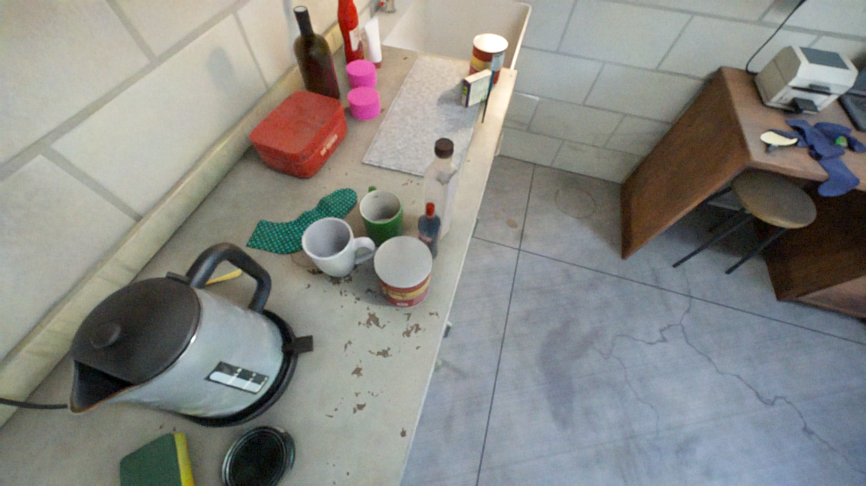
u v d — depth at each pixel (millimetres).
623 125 1625
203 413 392
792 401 1309
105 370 287
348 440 446
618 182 1929
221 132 698
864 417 1283
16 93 392
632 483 1151
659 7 1202
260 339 420
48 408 427
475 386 1310
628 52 1352
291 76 818
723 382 1341
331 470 428
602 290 1553
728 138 1132
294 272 582
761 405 1298
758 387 1334
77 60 438
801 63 1031
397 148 756
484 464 1170
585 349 1400
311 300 554
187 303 321
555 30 1368
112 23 464
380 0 1136
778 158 994
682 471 1173
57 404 435
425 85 894
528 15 1230
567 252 1663
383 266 481
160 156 584
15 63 385
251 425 453
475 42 832
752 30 1175
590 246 1687
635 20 1255
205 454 434
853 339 1453
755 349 1418
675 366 1371
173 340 300
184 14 557
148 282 332
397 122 807
